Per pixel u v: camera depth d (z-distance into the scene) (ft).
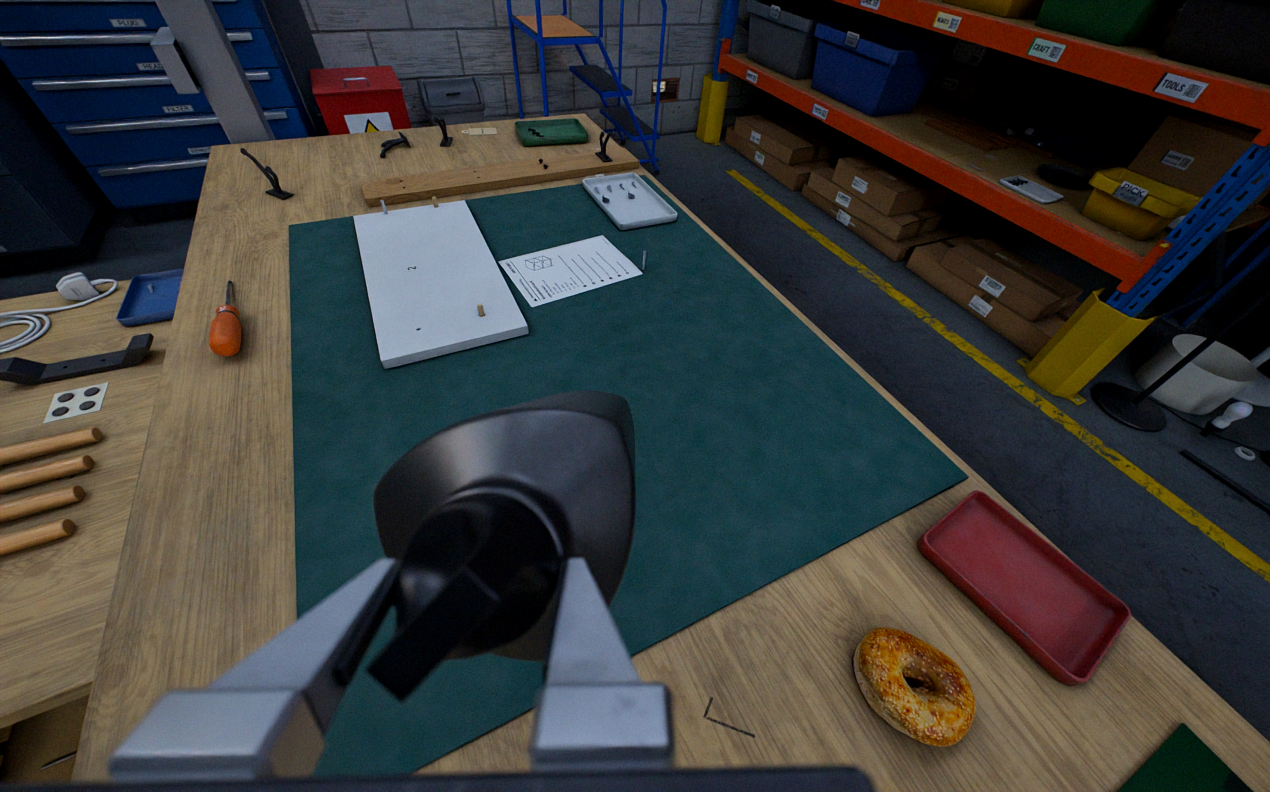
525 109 10.193
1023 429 6.036
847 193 9.093
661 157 11.030
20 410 2.776
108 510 2.413
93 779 1.180
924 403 6.224
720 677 1.428
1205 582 4.794
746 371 2.313
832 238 9.019
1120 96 8.249
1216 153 6.293
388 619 1.459
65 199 6.760
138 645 1.378
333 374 2.112
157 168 7.177
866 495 1.883
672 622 1.511
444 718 1.302
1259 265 7.418
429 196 3.253
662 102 11.431
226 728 0.240
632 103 11.118
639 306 2.599
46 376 2.906
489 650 0.353
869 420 2.153
